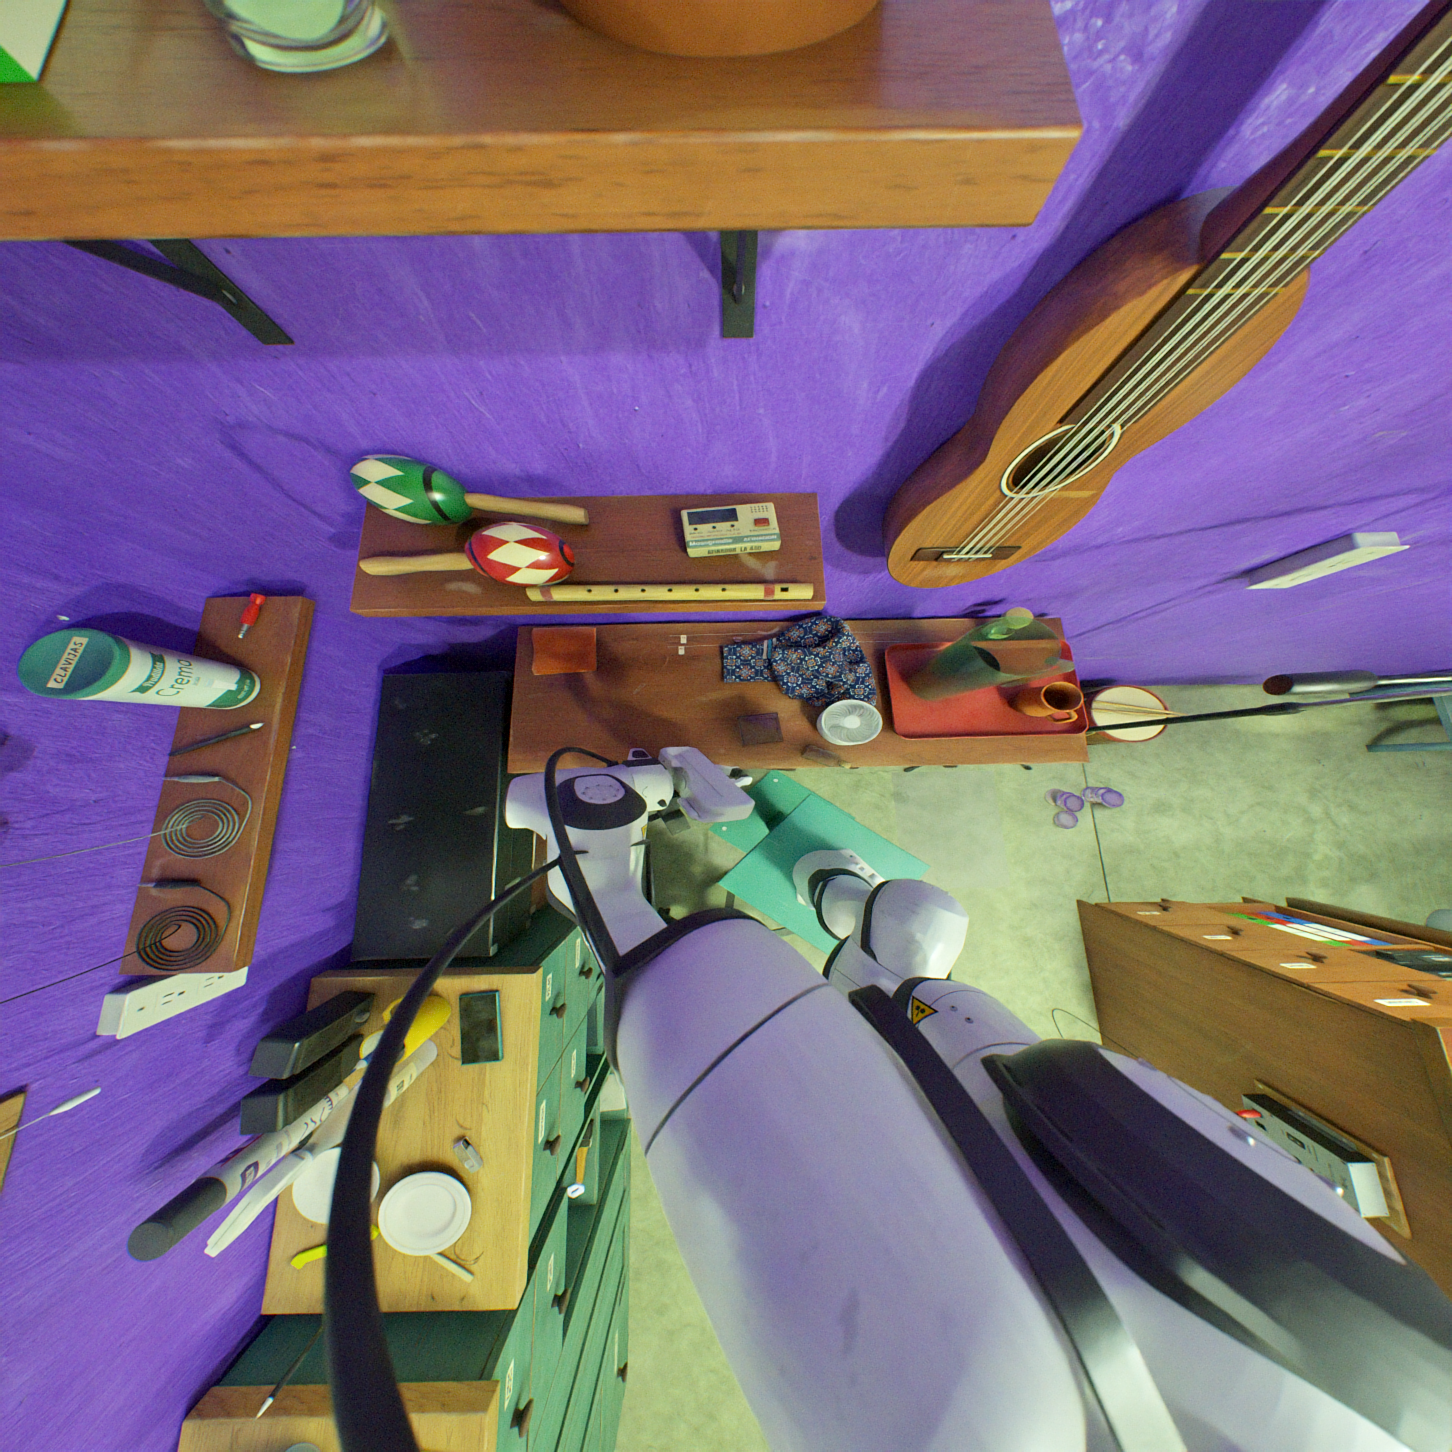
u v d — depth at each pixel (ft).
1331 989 2.702
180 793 1.685
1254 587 2.050
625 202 0.380
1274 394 1.055
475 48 0.358
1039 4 0.369
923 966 1.246
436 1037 2.151
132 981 1.598
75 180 0.360
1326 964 3.029
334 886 2.407
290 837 2.179
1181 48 0.539
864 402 1.057
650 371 0.965
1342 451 1.257
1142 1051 3.947
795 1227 0.316
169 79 0.351
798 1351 0.276
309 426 1.100
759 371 0.969
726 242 0.722
